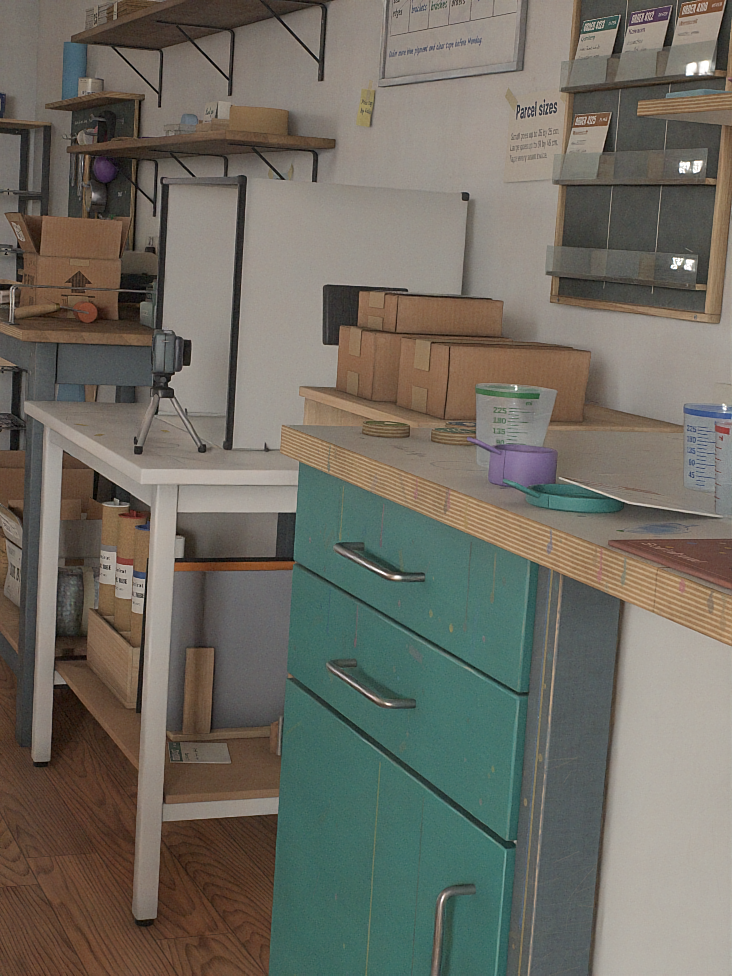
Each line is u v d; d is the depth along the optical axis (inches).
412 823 71.99
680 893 67.22
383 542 75.04
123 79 220.05
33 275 161.40
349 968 78.46
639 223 102.52
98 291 161.69
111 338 144.09
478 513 64.43
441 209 120.12
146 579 125.45
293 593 85.66
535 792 62.66
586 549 56.91
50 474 139.42
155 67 205.78
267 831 131.42
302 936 84.20
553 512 62.54
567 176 109.11
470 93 125.48
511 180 118.87
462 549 67.64
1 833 127.36
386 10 138.86
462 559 67.64
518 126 118.29
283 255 116.49
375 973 75.61
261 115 151.27
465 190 126.17
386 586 74.70
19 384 277.95
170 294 134.21
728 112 82.03
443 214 120.23
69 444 132.26
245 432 117.45
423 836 70.95
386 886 74.52
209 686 123.41
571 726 62.13
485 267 123.04
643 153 102.15
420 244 120.00
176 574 121.15
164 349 111.72
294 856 85.32
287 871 86.26
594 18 107.61
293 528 153.99
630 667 64.75
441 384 92.67
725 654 66.22
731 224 94.76
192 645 122.94
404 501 70.85
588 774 62.72
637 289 102.69
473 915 66.55
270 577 123.79
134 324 158.09
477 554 66.40
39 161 268.80
